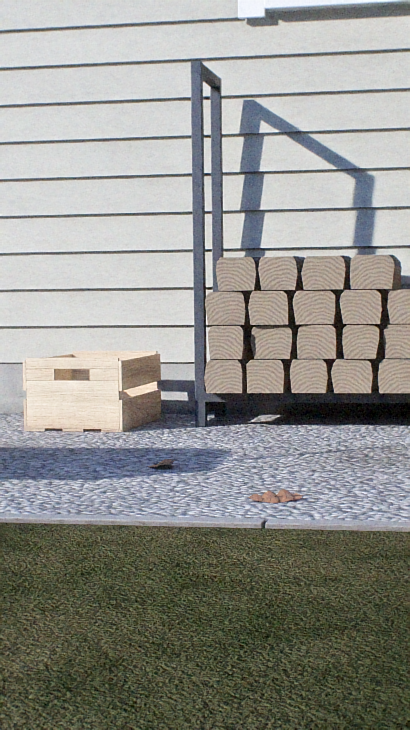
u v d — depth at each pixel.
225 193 3.987
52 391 3.589
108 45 4.030
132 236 4.049
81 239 4.080
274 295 3.537
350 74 3.894
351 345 3.510
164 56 3.994
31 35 4.079
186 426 3.683
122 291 4.072
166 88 4.000
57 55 4.060
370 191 3.902
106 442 3.320
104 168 4.051
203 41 3.973
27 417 3.610
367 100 3.893
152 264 4.045
